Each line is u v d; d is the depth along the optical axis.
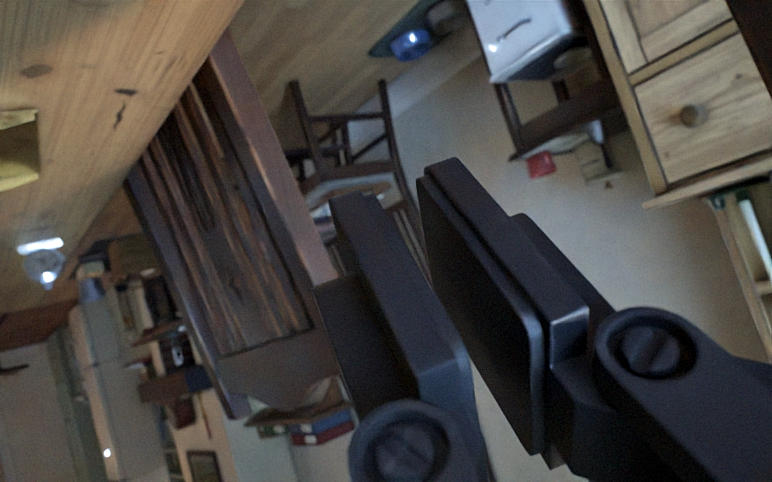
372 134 3.154
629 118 1.551
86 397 7.383
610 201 2.168
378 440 0.068
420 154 2.897
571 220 2.307
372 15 2.227
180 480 6.258
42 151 0.614
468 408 0.077
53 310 6.527
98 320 6.379
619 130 2.021
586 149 2.016
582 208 2.261
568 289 0.074
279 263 0.707
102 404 6.195
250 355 0.835
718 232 1.899
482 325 0.092
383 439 0.068
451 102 2.685
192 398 4.751
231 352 0.911
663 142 1.497
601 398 0.071
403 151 2.988
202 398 4.340
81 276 4.807
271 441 4.472
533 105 2.353
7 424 8.571
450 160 0.099
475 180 0.094
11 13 0.394
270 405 0.838
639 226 2.098
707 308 1.964
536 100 2.339
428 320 0.074
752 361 0.072
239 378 0.889
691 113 1.386
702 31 1.385
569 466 0.082
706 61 1.389
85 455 7.757
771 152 1.315
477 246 0.085
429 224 0.103
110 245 4.394
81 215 0.863
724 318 1.928
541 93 2.316
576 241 2.305
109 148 0.659
